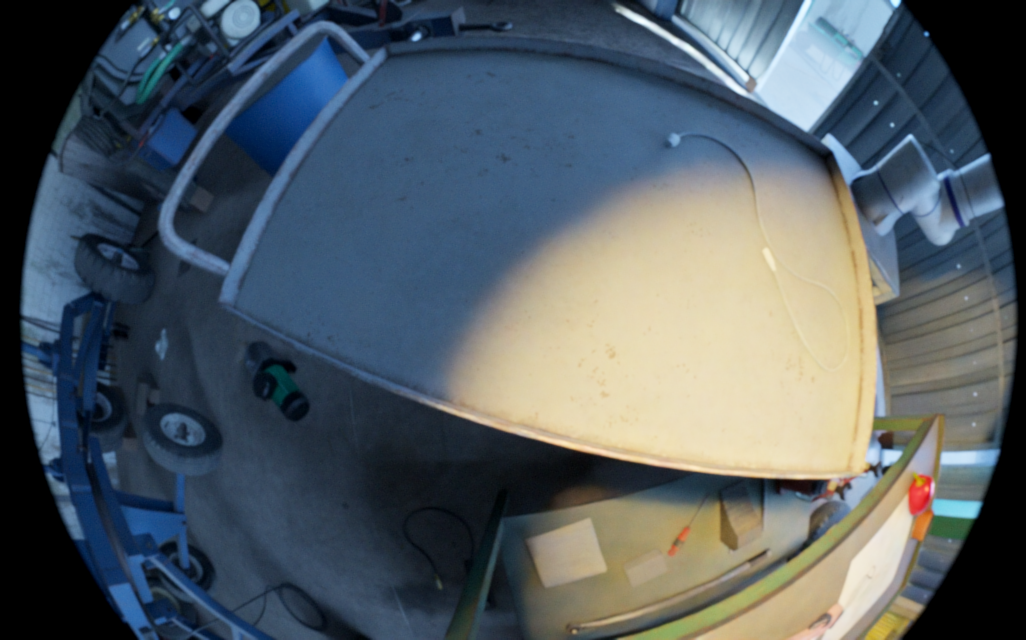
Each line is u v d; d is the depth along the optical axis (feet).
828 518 2.108
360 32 2.614
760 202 0.925
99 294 2.078
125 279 2.749
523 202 0.956
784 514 2.038
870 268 1.306
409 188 1.002
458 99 1.119
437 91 1.149
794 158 0.988
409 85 1.186
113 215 3.885
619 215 0.928
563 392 0.809
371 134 1.104
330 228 0.989
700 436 0.750
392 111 1.136
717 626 0.550
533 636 1.946
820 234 0.881
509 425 0.717
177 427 2.459
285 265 0.969
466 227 0.945
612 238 0.909
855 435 0.652
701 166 0.971
